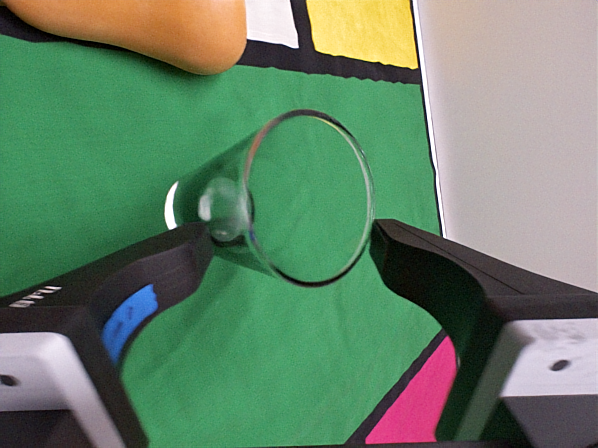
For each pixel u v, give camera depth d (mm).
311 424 253
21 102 135
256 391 218
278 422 227
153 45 144
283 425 229
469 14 351
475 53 356
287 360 238
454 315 78
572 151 310
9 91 132
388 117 342
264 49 226
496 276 69
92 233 152
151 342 171
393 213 347
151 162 171
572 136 307
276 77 233
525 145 341
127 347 78
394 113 351
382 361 329
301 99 251
